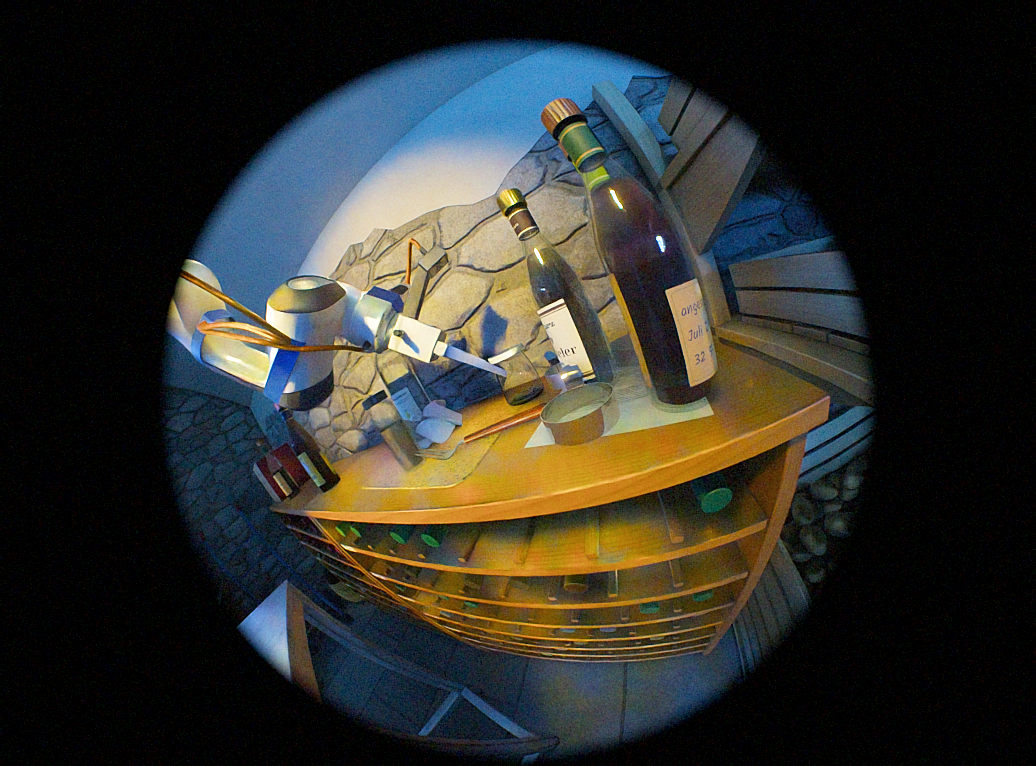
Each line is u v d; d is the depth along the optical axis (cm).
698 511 20.0
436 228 41.5
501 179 34.5
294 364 20.8
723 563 20.5
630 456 15.2
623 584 26.5
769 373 13.1
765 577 25.1
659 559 18.8
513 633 43.1
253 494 101.2
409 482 28.7
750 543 17.5
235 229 30.2
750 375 14.5
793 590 15.5
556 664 57.3
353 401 69.8
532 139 29.4
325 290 21.1
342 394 70.2
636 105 21.0
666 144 23.7
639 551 20.1
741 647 27.5
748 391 13.2
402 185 38.0
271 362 19.7
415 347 29.6
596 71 18.3
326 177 33.7
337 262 49.8
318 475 45.6
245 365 19.5
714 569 20.7
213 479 76.3
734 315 32.1
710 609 22.3
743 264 21.7
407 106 25.4
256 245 38.9
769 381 12.5
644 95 19.1
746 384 14.0
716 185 15.7
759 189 20.9
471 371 53.7
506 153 31.7
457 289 46.5
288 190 31.3
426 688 55.8
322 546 73.2
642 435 16.5
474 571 28.2
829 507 25.4
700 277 30.5
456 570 29.7
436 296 48.2
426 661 69.9
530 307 44.6
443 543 35.0
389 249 45.6
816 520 26.4
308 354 21.6
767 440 10.1
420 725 38.1
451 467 27.3
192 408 71.3
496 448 27.0
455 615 53.1
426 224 41.5
